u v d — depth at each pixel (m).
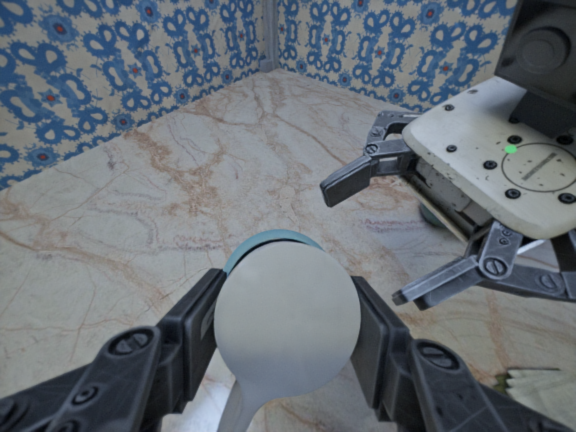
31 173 0.493
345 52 0.703
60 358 0.290
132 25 0.501
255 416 0.258
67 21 0.424
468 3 0.484
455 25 0.517
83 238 0.401
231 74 0.774
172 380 0.055
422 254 0.389
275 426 0.253
